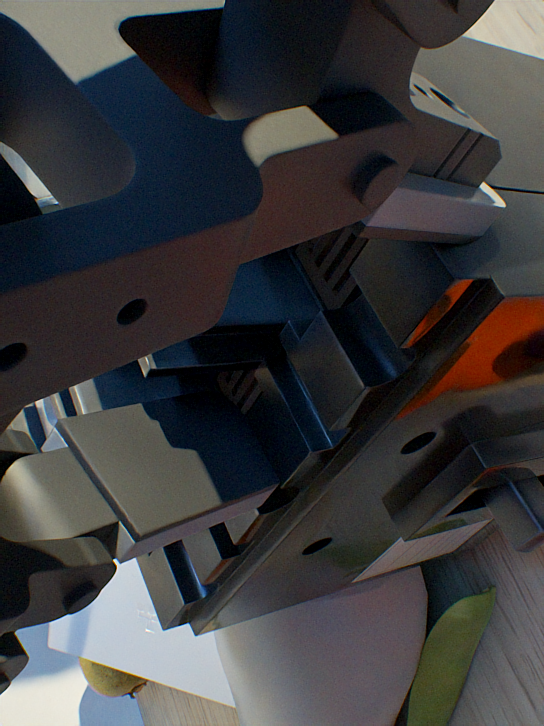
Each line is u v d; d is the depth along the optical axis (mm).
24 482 106
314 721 248
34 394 53
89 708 486
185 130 59
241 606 173
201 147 58
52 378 53
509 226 118
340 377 120
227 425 138
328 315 123
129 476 115
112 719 489
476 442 150
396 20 60
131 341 57
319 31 65
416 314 107
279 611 236
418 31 61
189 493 119
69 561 97
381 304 112
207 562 156
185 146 58
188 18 71
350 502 146
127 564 357
